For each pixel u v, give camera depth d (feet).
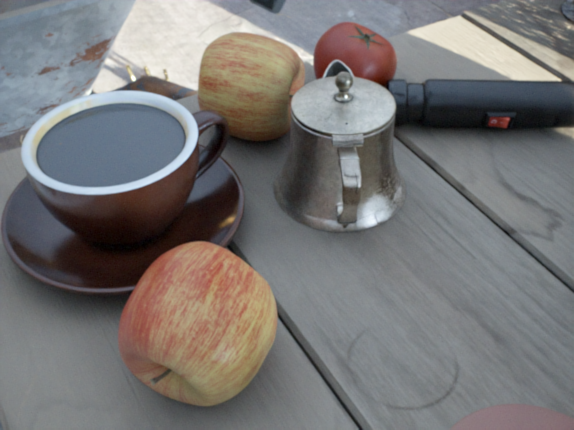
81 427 1.263
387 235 1.586
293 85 1.799
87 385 1.325
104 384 1.325
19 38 3.832
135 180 1.393
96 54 4.264
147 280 1.212
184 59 7.151
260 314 1.191
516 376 1.315
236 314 1.158
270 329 1.223
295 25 7.581
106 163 1.434
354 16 7.687
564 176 1.712
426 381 1.313
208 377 1.138
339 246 1.566
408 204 1.657
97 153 1.458
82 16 3.925
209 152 1.614
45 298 1.480
